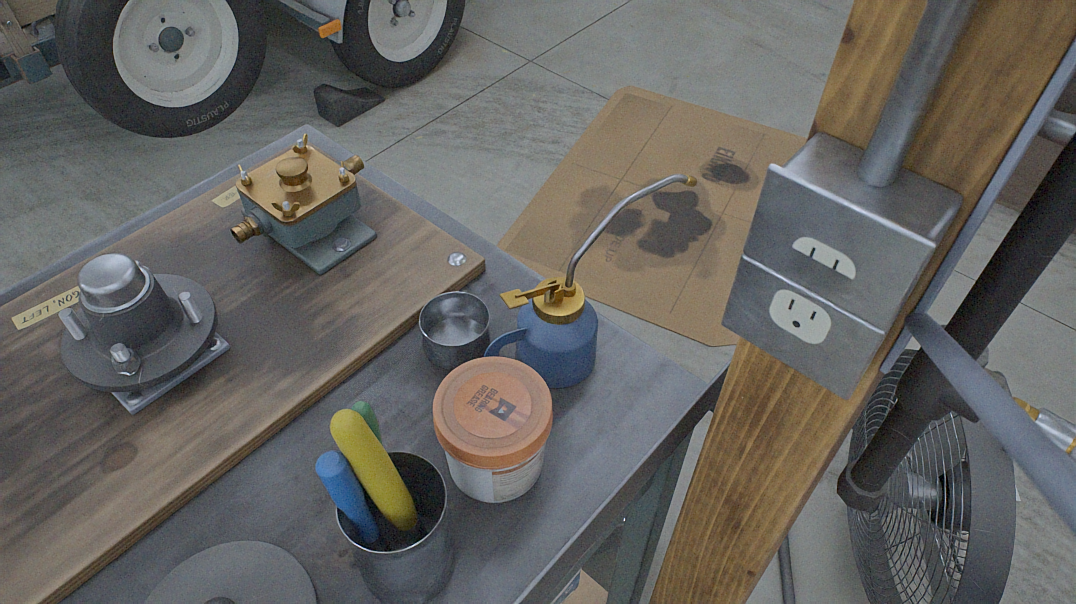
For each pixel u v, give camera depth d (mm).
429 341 733
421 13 2498
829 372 421
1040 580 1494
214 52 2042
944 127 352
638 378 750
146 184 2234
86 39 1739
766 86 2612
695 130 2435
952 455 1210
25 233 2093
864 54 357
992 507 1055
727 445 617
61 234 2093
